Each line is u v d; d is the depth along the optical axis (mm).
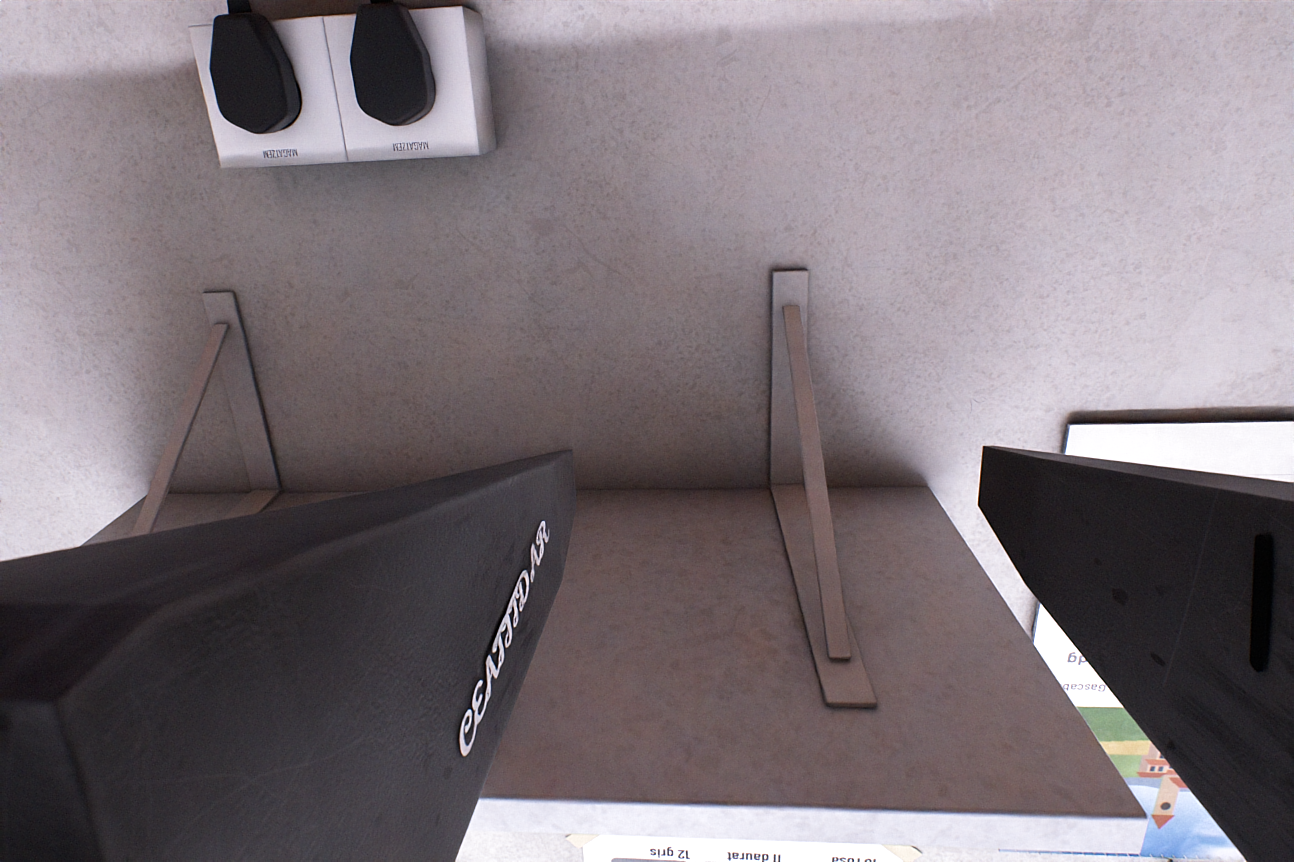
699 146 430
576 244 456
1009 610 373
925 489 488
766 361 473
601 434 500
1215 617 62
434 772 60
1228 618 60
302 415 513
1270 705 57
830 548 367
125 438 531
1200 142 409
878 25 401
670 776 293
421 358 491
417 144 399
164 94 445
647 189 441
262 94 376
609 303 468
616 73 420
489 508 71
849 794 281
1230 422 455
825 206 436
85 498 552
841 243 443
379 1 361
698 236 449
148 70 441
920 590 392
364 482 528
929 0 395
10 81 450
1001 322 452
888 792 281
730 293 459
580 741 312
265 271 479
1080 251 434
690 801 283
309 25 383
